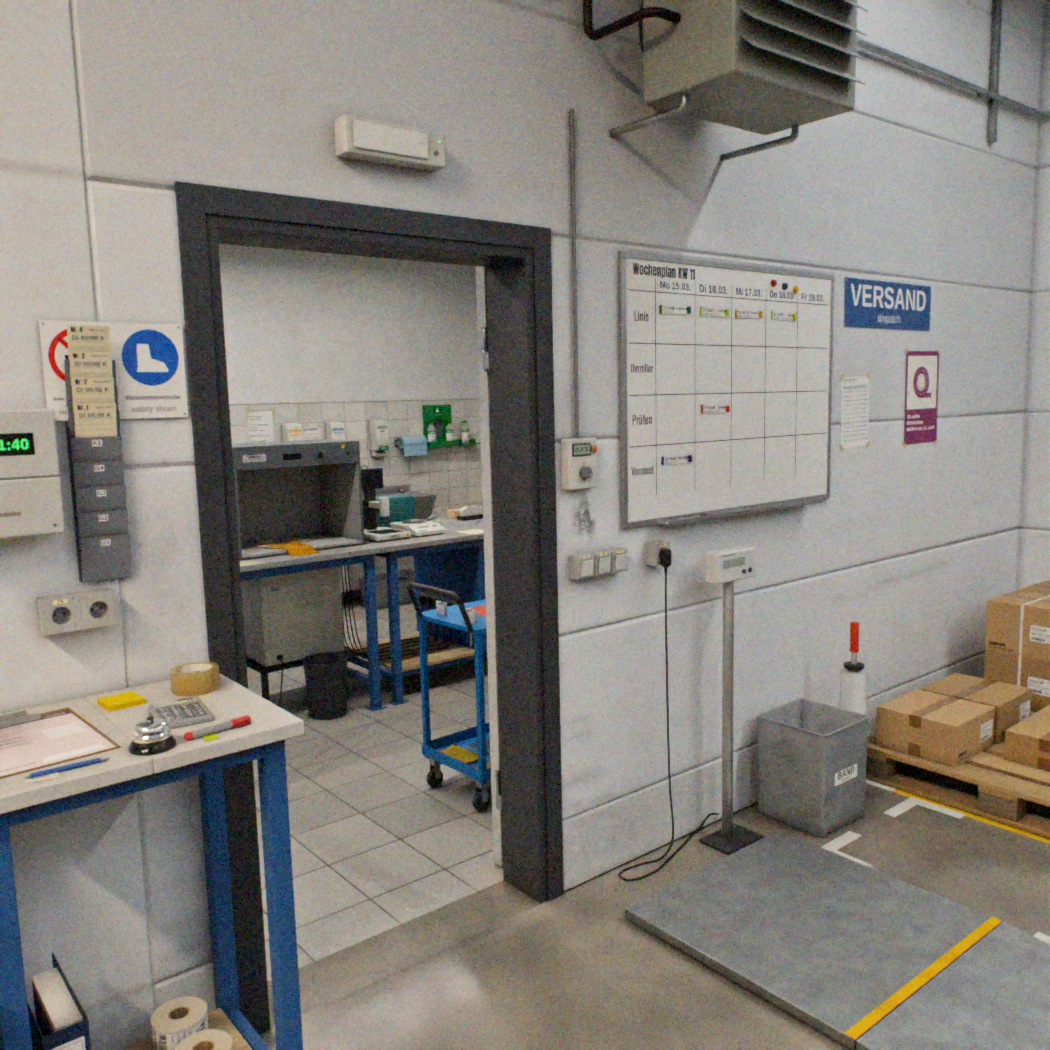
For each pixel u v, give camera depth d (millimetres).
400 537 5148
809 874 3085
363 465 7513
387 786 3987
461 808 3753
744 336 3400
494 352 2916
